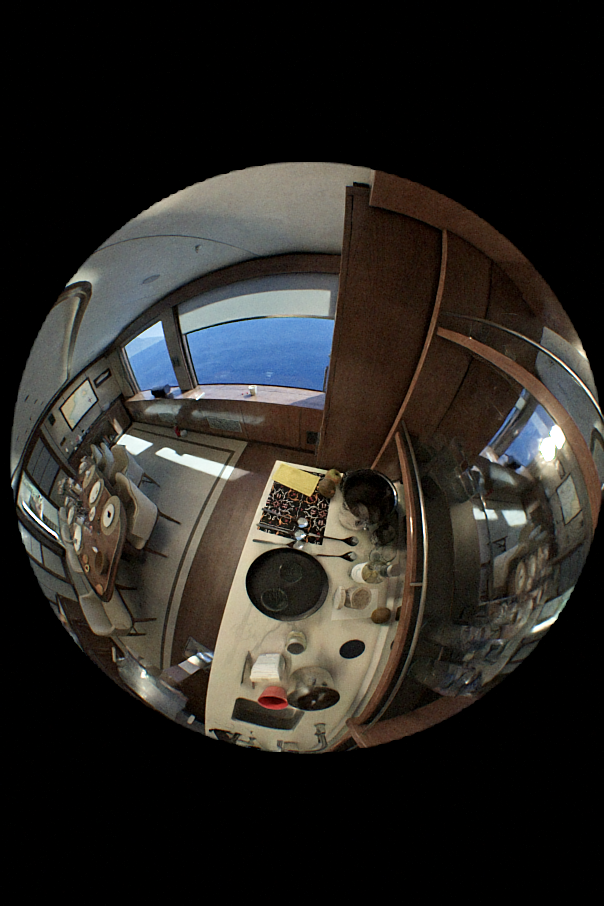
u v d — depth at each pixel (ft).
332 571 1.695
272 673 0.506
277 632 1.124
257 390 5.624
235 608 1.269
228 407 5.601
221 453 6.618
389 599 1.328
